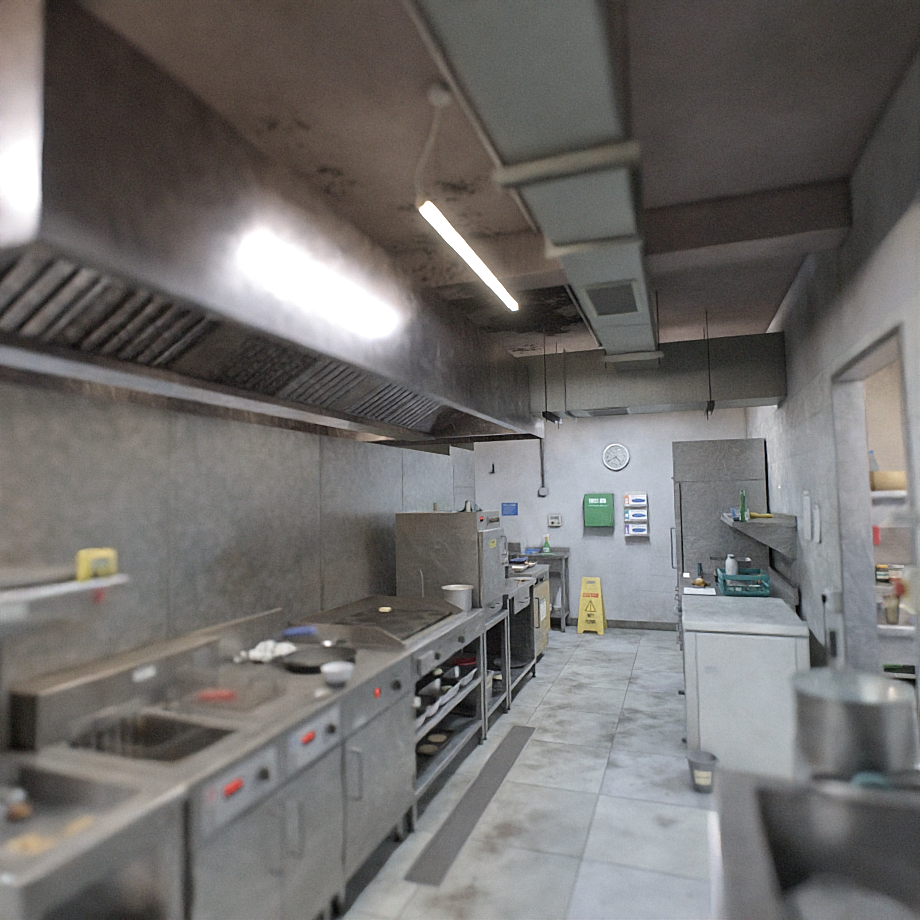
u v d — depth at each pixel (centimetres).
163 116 140.0
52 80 114.6
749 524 414.7
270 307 175.3
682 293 404.8
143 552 234.8
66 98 117.2
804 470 374.5
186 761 168.2
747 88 199.1
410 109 207.2
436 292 299.6
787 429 426.7
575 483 734.6
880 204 220.3
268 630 298.8
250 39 173.8
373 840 244.6
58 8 116.1
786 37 176.6
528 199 190.0
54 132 114.7
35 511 195.6
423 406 433.9
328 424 387.5
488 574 405.7
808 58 185.4
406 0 158.3
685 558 547.8
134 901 161.1
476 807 308.0
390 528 436.0
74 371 217.8
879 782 154.1
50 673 198.1
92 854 129.3
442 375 303.1
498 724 418.3
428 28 171.2
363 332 227.4
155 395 360.3
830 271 294.0
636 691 482.1
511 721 423.4
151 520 238.9
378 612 372.5
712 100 205.0
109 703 198.6
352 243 222.0
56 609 146.0
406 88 196.4
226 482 279.6
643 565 703.6
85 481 212.7
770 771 319.1
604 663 564.1
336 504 368.7
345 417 369.7
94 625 213.8
